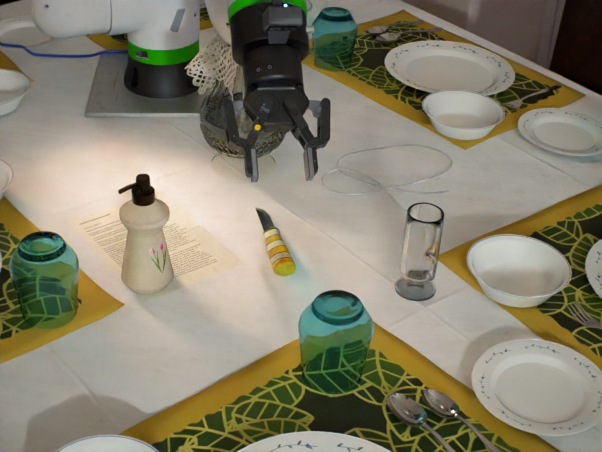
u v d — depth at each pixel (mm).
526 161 1757
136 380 1253
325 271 1462
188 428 1185
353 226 1563
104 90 1896
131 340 1316
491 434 1195
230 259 1476
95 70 1987
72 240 1498
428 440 1184
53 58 2029
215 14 1422
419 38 2182
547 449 1176
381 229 1559
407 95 1945
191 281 1428
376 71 2029
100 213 1562
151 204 1338
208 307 1382
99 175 1656
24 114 1823
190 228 1538
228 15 1302
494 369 1280
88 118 1819
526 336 1357
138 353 1295
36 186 1619
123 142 1750
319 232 1545
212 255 1483
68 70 1984
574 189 1686
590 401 1233
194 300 1393
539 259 1467
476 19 3429
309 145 1257
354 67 2040
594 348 1336
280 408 1220
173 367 1277
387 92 1952
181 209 1581
